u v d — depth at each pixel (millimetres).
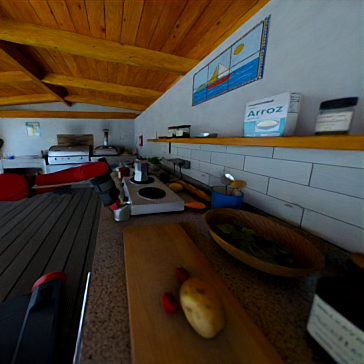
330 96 356
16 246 1230
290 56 431
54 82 1760
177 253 373
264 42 493
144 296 272
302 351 209
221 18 802
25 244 1252
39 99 2470
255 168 542
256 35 518
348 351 175
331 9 349
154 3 755
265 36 489
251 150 555
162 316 241
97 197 2256
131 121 3340
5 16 941
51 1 802
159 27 906
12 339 571
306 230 405
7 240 1304
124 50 1096
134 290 283
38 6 842
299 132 417
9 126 2949
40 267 1024
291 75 430
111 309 264
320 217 377
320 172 373
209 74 767
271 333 229
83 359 204
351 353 173
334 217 353
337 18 340
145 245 403
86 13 863
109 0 763
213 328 201
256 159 537
